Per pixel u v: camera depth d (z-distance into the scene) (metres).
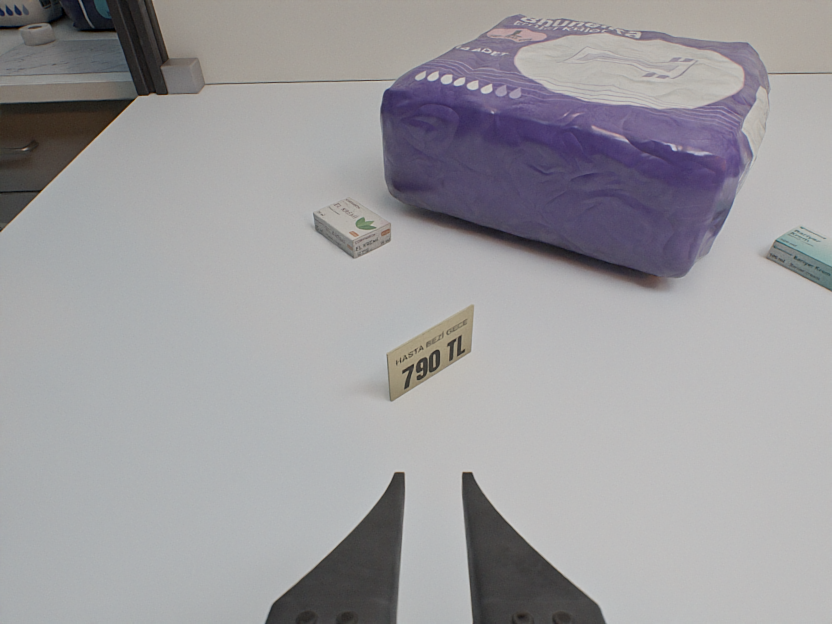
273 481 0.285
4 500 0.278
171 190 0.524
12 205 1.013
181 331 0.373
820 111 0.658
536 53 0.442
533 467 0.290
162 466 0.293
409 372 0.321
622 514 0.269
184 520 0.269
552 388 0.331
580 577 0.246
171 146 0.600
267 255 0.440
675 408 0.319
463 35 0.720
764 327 0.370
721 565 0.250
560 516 0.269
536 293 0.400
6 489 0.283
